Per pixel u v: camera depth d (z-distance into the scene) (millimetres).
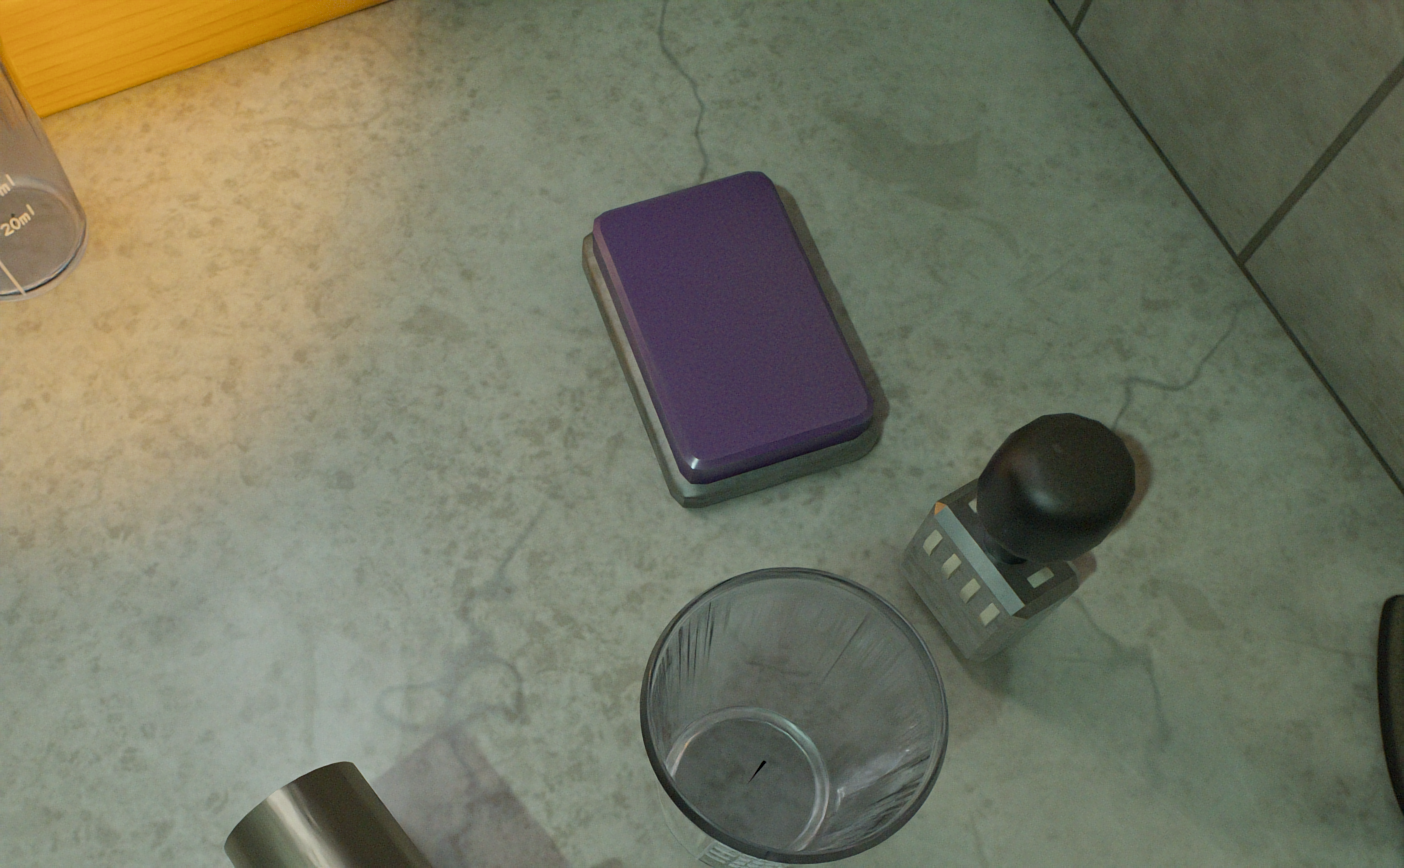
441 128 375
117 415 345
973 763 308
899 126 373
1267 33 313
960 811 304
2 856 304
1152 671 315
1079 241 358
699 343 326
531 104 378
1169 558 325
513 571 327
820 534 329
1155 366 344
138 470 339
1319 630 318
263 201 368
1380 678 310
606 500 333
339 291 357
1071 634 319
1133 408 340
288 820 250
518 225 363
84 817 307
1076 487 237
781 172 368
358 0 384
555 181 368
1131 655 317
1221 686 313
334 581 327
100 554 331
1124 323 349
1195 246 357
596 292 347
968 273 355
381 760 311
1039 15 386
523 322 352
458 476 337
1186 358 345
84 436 343
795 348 325
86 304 357
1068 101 375
